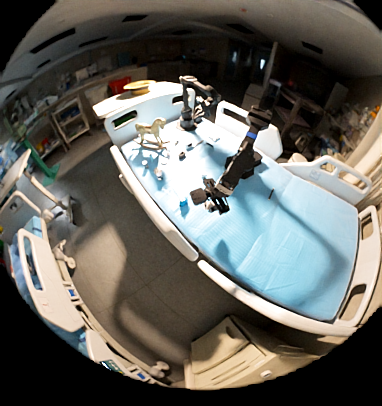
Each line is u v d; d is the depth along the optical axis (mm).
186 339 367
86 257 711
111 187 1300
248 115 469
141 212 1172
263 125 443
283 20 854
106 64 3600
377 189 340
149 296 647
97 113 720
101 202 1153
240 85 5313
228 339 256
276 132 848
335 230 439
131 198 1255
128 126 893
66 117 1365
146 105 900
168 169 786
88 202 1111
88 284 522
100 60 3211
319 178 730
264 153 1028
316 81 4206
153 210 387
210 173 796
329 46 813
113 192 1263
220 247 516
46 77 1431
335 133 2118
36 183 472
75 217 943
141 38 3510
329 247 383
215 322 527
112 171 1452
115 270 734
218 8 1041
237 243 532
